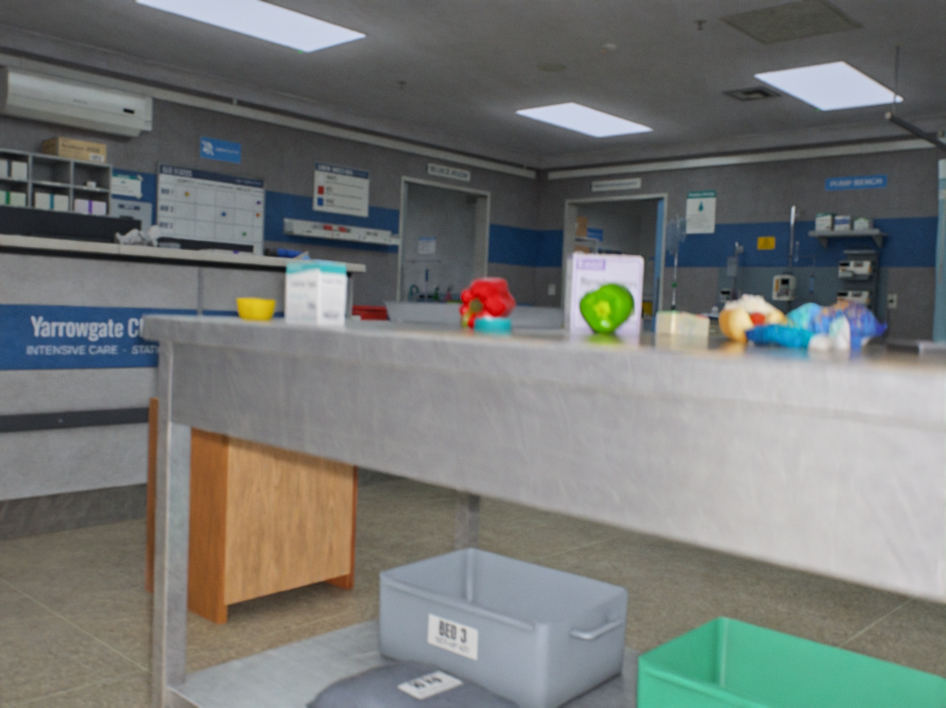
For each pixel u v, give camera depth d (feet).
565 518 13.119
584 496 2.939
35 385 10.856
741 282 27.492
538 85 22.125
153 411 8.963
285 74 22.076
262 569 8.583
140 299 11.765
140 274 11.743
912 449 2.254
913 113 23.339
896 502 2.281
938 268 20.771
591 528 12.574
